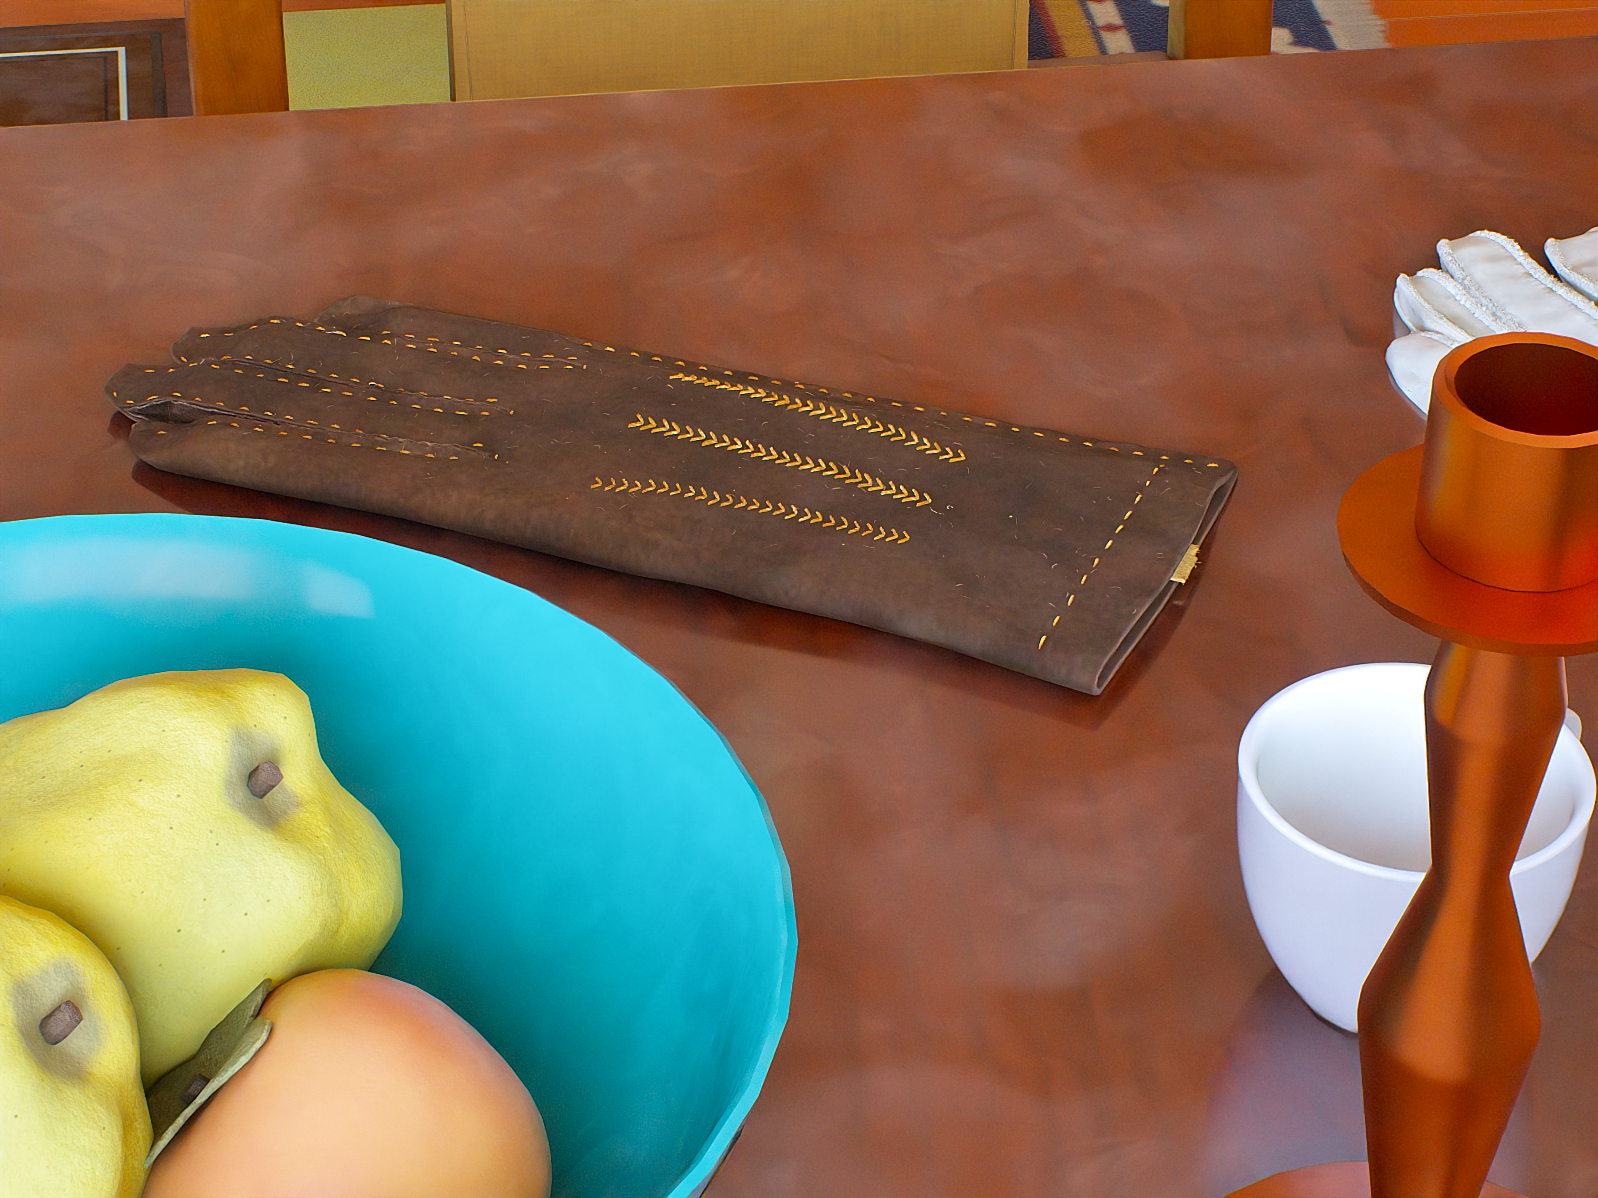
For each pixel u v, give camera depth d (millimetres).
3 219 1014
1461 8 2752
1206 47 1435
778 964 669
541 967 743
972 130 1058
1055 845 822
